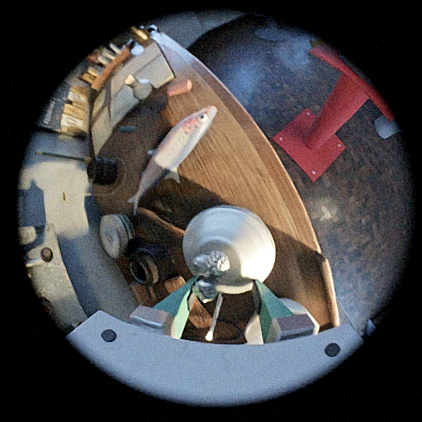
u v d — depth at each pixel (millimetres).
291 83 869
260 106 984
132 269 200
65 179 237
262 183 186
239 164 194
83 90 297
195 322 214
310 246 170
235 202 199
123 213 272
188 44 994
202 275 95
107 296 231
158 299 260
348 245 832
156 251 214
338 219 860
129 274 284
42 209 160
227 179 200
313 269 168
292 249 178
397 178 600
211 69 1078
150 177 217
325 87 766
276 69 887
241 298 204
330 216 882
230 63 1012
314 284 168
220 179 203
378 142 654
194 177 215
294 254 177
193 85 207
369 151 708
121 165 269
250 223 112
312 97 830
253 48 912
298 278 176
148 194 245
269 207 185
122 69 271
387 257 664
